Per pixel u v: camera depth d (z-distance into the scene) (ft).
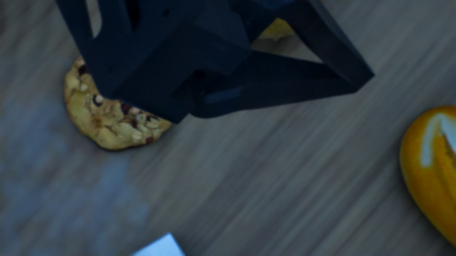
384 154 2.603
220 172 2.573
